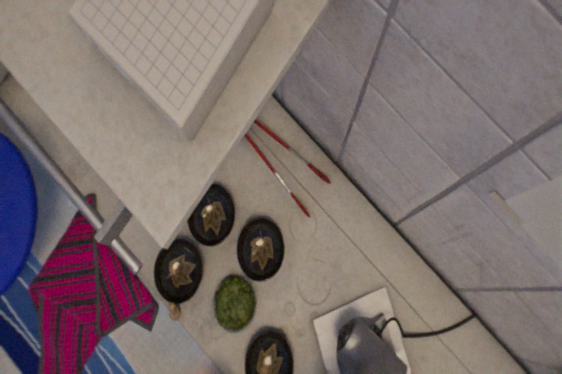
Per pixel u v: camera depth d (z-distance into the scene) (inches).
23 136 21.99
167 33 18.18
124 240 40.85
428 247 37.22
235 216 40.89
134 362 39.70
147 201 19.61
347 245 40.45
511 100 16.91
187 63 18.04
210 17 18.22
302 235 40.61
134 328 40.00
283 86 38.09
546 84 14.99
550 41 13.66
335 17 22.93
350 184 41.01
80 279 39.71
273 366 39.10
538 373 37.25
